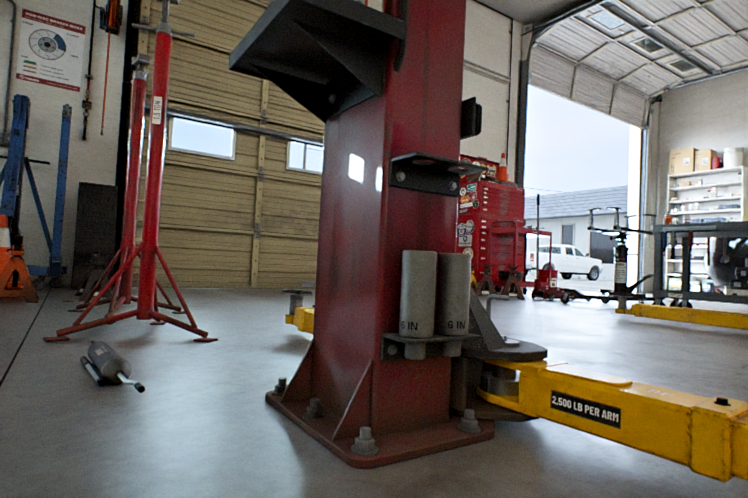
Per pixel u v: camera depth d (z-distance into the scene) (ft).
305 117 17.240
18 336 5.456
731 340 8.349
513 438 2.924
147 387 3.642
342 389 3.021
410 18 2.877
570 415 2.766
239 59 3.138
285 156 16.789
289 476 2.262
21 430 2.666
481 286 18.148
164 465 2.314
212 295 12.499
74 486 2.065
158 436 2.677
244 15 15.984
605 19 23.395
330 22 2.595
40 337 5.461
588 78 26.911
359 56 2.756
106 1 13.724
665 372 5.214
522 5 22.523
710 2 20.598
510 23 23.700
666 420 2.360
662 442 2.368
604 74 27.478
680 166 29.975
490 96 22.843
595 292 28.280
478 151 22.353
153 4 14.392
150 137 6.043
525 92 23.757
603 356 6.048
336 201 3.255
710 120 29.538
